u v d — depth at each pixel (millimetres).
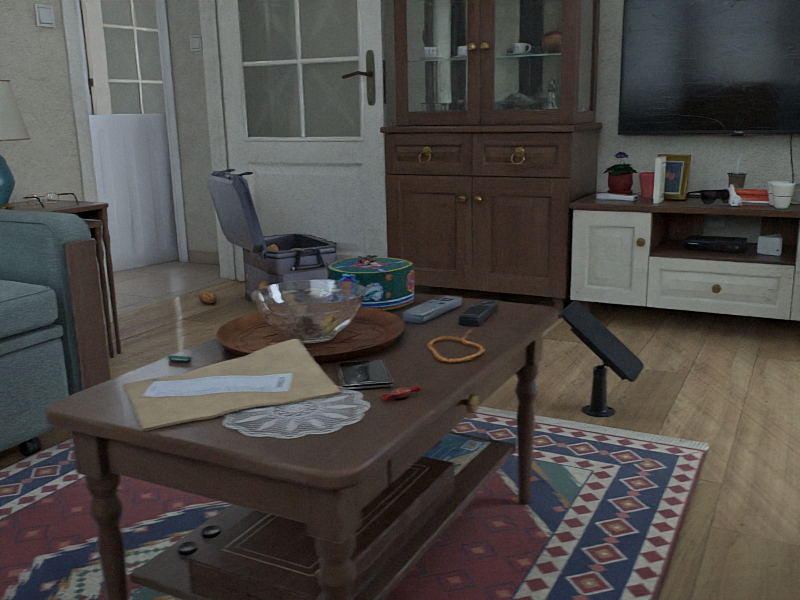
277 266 3442
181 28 4424
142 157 4577
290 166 3899
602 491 1841
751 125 3139
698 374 2638
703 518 1729
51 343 2107
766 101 3096
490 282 3415
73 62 3151
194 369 1351
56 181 3149
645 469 1947
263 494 1081
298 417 1129
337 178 3788
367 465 987
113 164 4451
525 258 3318
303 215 3922
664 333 3111
